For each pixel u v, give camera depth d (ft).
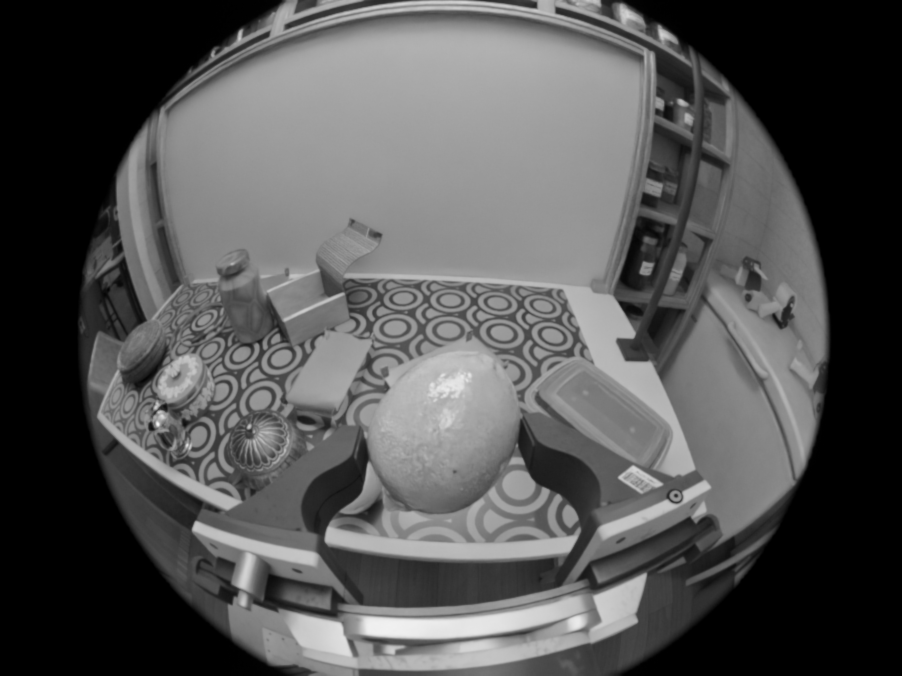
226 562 0.170
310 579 0.178
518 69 1.402
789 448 1.072
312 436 1.318
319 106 1.556
